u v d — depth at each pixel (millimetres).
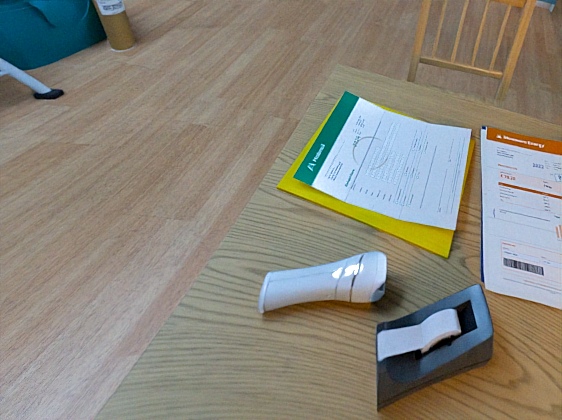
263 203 656
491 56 2279
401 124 829
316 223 645
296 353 532
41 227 1292
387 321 522
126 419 507
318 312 560
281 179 693
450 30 2415
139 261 1224
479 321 535
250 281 576
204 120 1587
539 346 583
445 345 524
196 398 511
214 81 1753
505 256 652
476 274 630
